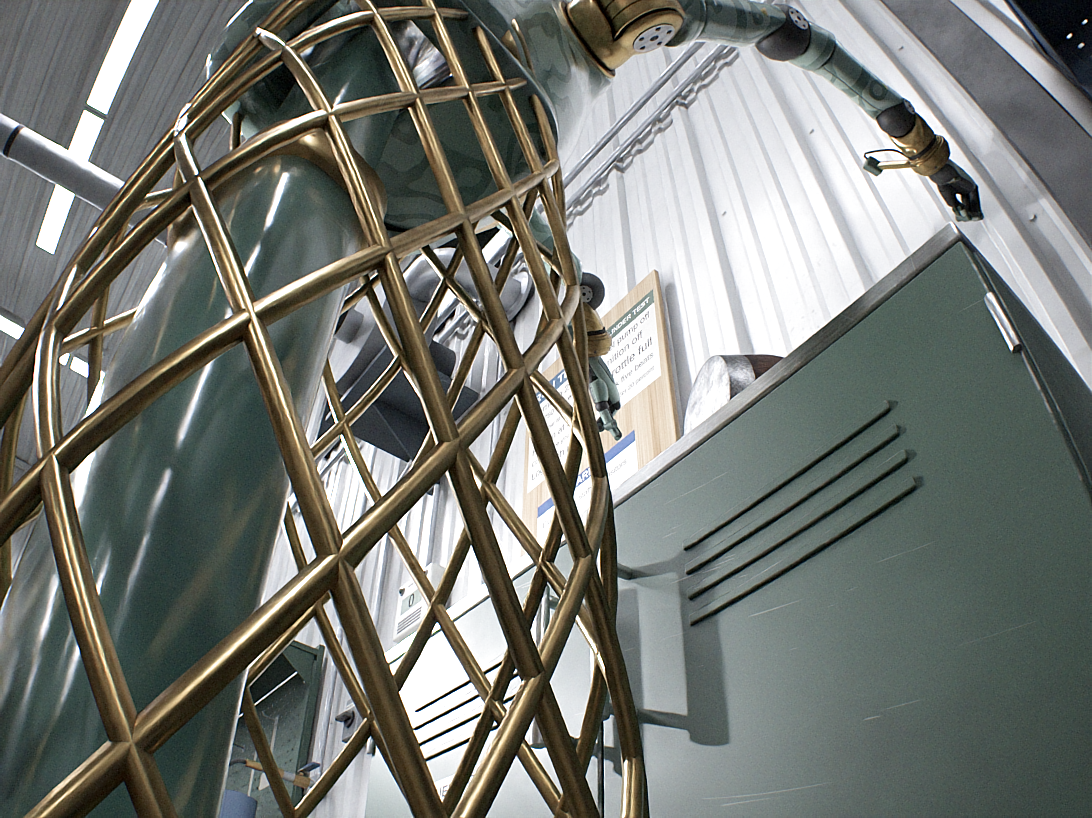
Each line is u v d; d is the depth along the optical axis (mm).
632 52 816
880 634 450
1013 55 1171
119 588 244
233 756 2704
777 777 459
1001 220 1055
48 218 4504
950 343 502
